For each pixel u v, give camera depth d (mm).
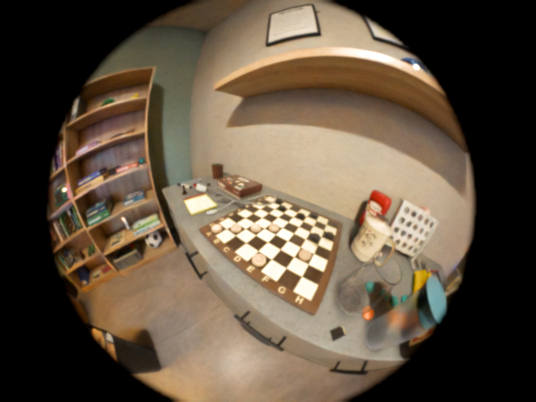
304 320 136
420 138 121
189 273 970
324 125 379
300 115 422
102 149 369
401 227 202
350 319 117
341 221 412
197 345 389
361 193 376
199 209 404
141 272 768
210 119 818
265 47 301
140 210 954
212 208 431
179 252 1169
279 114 478
